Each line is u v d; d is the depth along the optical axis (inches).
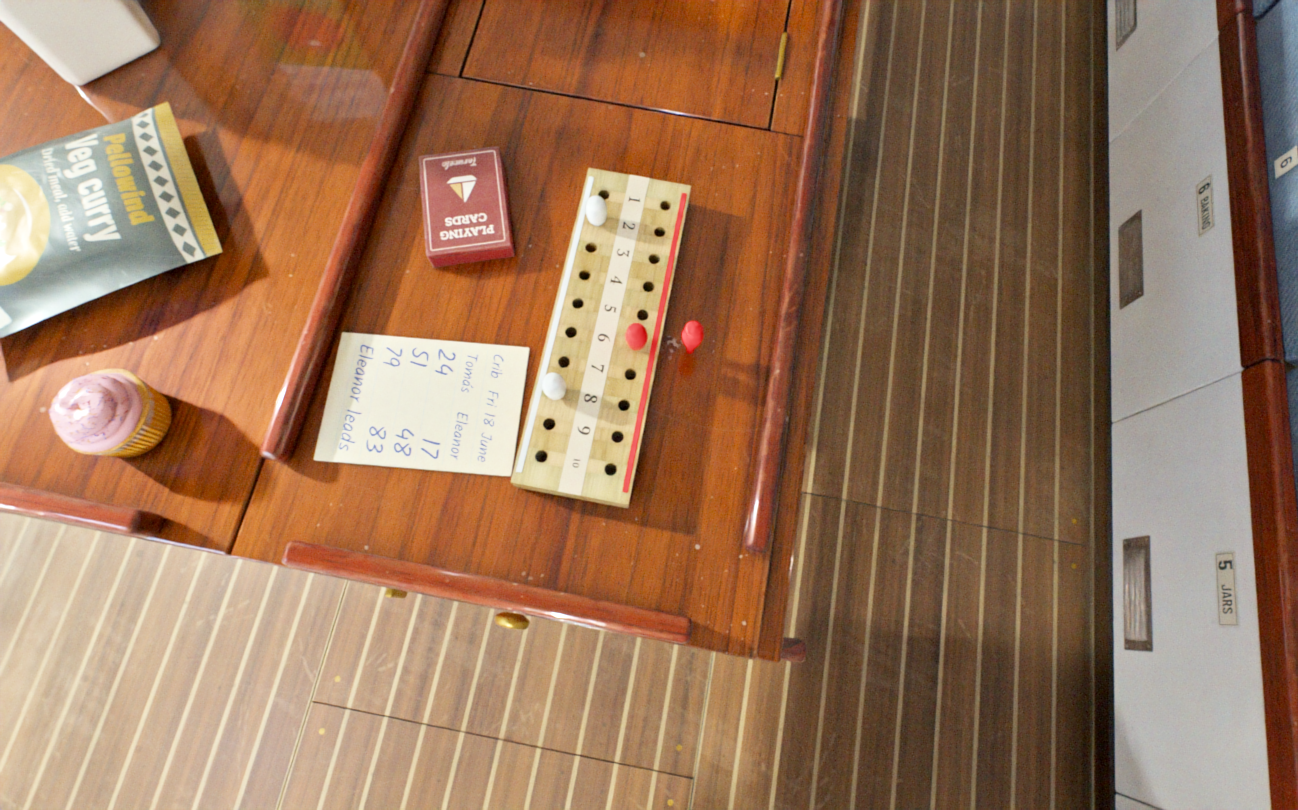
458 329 20.98
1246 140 40.84
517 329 21.02
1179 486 41.42
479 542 19.15
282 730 44.05
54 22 21.15
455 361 20.54
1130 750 41.47
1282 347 36.80
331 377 20.44
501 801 43.17
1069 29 61.98
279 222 21.89
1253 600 34.99
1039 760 44.55
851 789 43.82
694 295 21.48
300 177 22.38
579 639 46.05
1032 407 51.52
